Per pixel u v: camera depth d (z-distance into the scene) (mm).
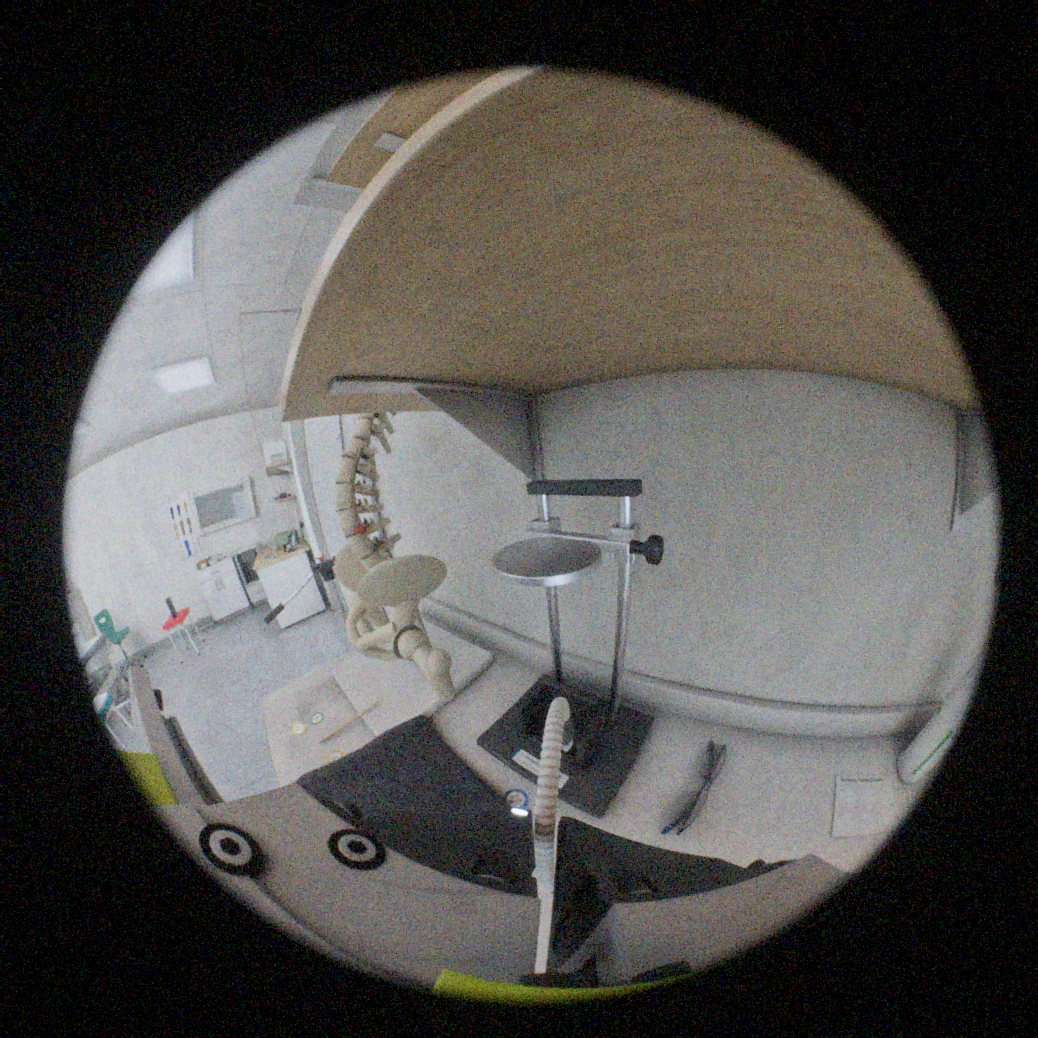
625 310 97
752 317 76
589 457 275
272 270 529
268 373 1608
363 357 109
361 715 293
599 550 181
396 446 505
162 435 1006
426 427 425
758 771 155
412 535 563
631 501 194
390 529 634
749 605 211
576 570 154
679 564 249
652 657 297
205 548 1834
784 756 153
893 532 94
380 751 222
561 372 201
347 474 300
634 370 196
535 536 236
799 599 175
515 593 410
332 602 2264
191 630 1486
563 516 317
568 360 172
